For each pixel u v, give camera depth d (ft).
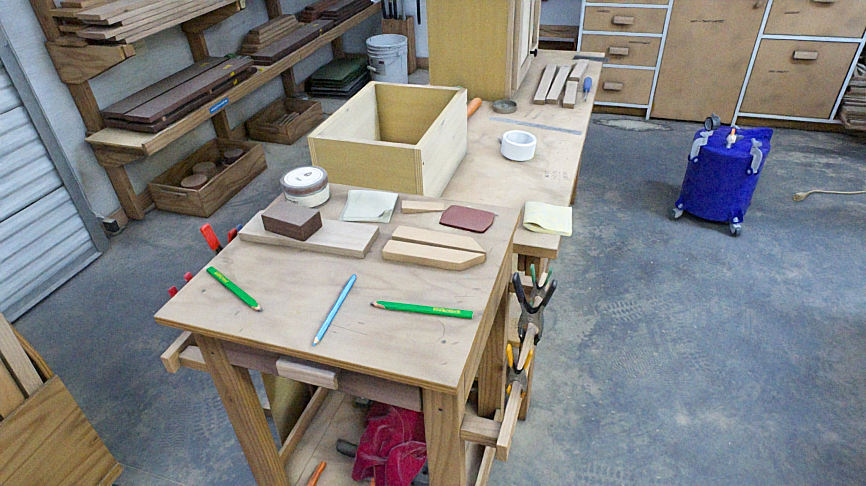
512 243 3.899
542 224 4.338
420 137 5.527
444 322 2.906
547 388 5.998
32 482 4.134
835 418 5.548
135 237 8.732
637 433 5.501
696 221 8.456
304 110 12.271
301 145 11.222
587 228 8.424
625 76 11.158
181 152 10.049
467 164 5.294
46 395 4.133
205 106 8.491
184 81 8.779
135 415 5.931
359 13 12.899
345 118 4.868
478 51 6.260
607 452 5.345
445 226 3.637
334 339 2.838
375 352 2.753
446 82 6.602
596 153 10.410
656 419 5.624
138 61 8.846
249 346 3.175
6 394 3.856
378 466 4.442
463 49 6.302
